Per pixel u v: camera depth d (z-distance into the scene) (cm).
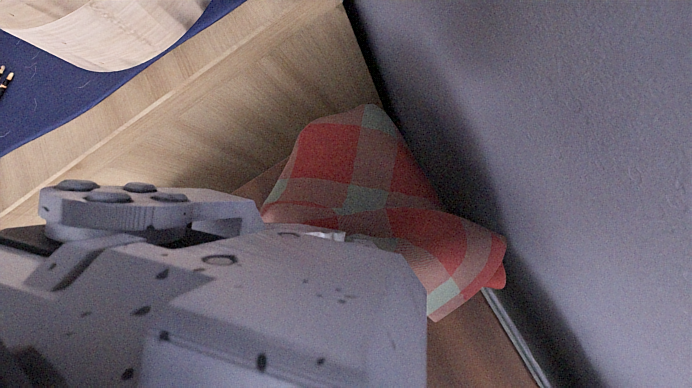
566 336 23.8
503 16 8.7
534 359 63.1
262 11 22.2
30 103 26.6
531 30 7.9
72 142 24.9
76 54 22.5
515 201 17.0
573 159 9.4
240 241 5.0
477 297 19.7
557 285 18.4
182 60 23.3
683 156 5.9
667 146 6.1
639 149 6.8
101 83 24.9
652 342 11.2
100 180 29.9
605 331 15.1
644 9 5.0
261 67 27.2
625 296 11.2
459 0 10.5
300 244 5.5
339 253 5.3
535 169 12.3
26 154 26.0
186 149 32.0
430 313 17.2
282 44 26.1
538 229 16.0
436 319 18.6
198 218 6.1
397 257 5.7
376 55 34.8
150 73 23.9
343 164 22.6
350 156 22.6
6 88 27.8
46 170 25.1
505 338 19.0
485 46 10.6
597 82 6.8
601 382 21.5
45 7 18.3
